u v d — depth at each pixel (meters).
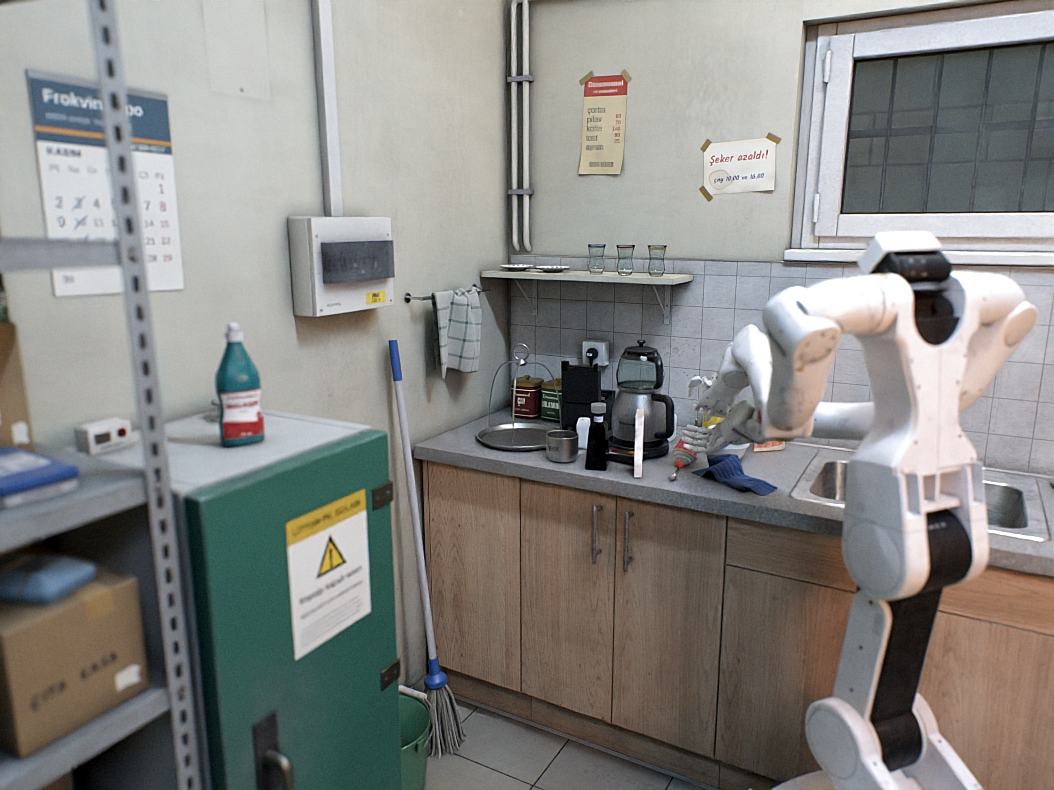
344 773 1.537
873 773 1.435
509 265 2.631
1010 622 1.666
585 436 2.277
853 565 1.431
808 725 1.583
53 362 1.398
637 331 2.532
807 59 2.211
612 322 2.570
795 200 2.297
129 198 1.059
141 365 1.099
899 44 2.068
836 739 1.513
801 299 1.278
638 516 2.052
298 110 1.829
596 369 2.342
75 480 1.087
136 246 1.074
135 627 1.169
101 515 1.076
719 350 2.411
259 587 1.289
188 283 1.619
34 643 1.042
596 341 2.576
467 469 2.302
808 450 2.285
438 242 2.361
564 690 2.282
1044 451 2.042
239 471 1.286
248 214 1.734
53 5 1.339
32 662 1.043
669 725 2.129
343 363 2.051
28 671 1.040
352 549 1.483
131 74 1.469
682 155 2.362
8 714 1.038
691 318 2.435
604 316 2.580
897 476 1.321
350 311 1.942
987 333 1.448
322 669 1.447
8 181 1.304
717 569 1.971
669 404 2.130
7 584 1.094
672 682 2.098
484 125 2.513
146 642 1.308
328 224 1.844
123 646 1.156
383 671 1.607
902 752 1.493
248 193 1.728
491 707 2.521
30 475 1.047
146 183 1.513
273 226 1.799
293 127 1.821
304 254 1.823
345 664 1.503
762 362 1.650
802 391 1.345
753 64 2.216
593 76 2.452
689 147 2.348
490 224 2.606
